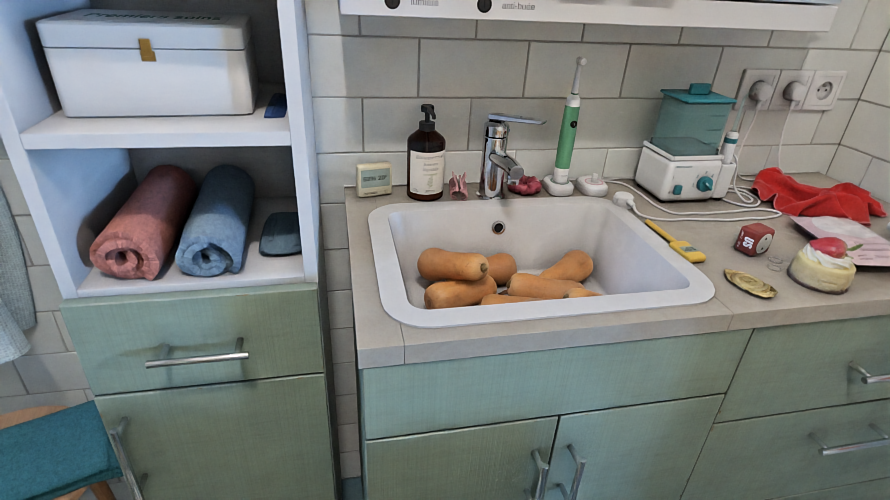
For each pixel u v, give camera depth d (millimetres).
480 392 656
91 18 610
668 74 1009
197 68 631
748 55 1025
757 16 809
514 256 965
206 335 717
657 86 1017
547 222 959
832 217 894
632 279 858
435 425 669
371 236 805
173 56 618
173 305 684
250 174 924
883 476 1009
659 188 983
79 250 681
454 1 707
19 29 577
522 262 972
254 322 723
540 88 970
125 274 685
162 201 760
